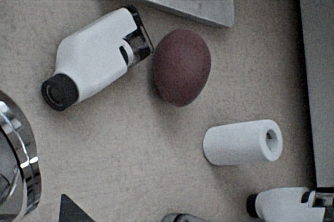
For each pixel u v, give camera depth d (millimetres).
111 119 537
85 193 504
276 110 751
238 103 690
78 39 480
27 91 473
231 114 677
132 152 551
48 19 497
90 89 480
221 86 669
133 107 560
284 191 647
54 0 505
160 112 587
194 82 552
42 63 487
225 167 656
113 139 535
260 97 727
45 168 476
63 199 198
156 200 567
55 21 503
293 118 780
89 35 485
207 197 625
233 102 683
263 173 711
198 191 616
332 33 755
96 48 488
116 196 529
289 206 629
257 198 666
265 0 765
